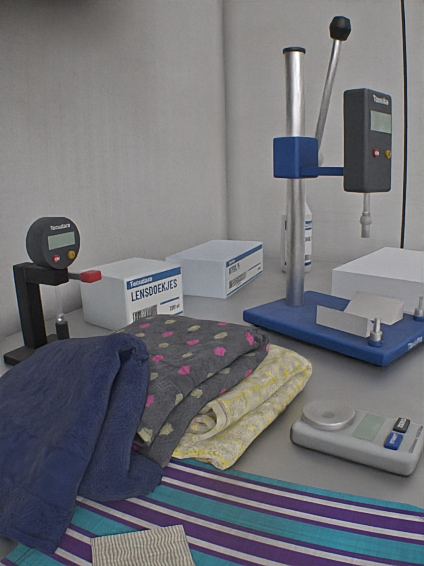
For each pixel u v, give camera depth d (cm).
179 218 102.7
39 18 60.0
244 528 27.2
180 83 95.9
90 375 31.7
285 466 34.3
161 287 67.0
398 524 26.5
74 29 66.7
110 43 74.8
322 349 57.2
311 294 73.5
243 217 120.9
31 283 53.1
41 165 66.3
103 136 77.6
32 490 26.4
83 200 75.6
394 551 24.2
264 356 42.6
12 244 63.5
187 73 97.7
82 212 75.8
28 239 47.3
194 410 35.3
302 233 64.8
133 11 78.4
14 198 62.7
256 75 108.4
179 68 94.7
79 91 70.6
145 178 90.0
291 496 30.2
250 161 115.7
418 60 89.2
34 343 54.5
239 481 32.0
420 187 97.1
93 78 72.8
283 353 45.9
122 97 80.3
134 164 86.4
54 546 24.6
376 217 103.9
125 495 28.2
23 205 64.4
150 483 29.7
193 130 103.2
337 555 24.4
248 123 113.1
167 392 34.6
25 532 24.3
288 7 99.4
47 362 37.5
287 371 43.3
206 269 80.3
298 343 59.4
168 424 34.0
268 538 26.2
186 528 27.3
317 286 87.5
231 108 114.2
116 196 83.0
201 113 105.2
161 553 24.8
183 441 35.2
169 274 68.0
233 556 24.8
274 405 40.4
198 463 34.3
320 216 110.6
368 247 106.7
